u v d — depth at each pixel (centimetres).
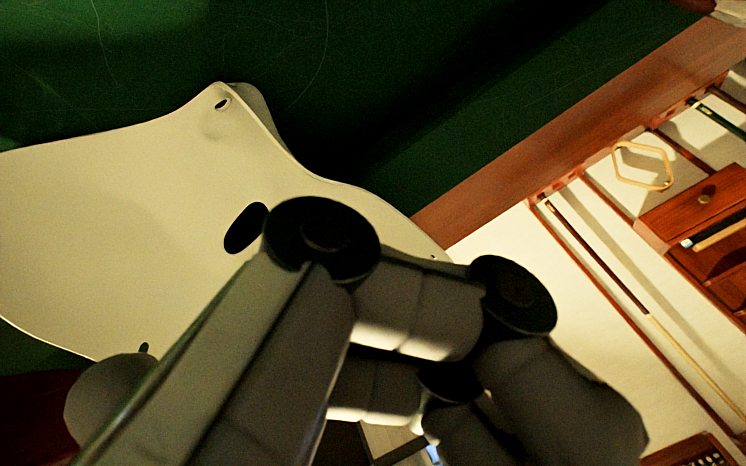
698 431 123.8
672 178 145.4
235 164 16.2
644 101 23.2
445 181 20.7
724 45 21.9
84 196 15.4
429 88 20.5
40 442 32.2
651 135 162.5
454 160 19.6
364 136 21.3
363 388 5.5
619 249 152.2
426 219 23.5
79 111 14.1
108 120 14.7
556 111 19.8
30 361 24.7
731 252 135.5
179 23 13.2
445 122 17.3
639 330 138.1
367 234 5.0
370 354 5.7
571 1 18.7
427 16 17.0
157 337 17.2
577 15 16.2
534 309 5.1
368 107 19.7
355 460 51.2
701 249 136.2
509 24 19.3
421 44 18.0
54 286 15.2
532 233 170.1
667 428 127.2
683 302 137.2
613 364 139.6
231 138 16.2
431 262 5.5
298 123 18.7
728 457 114.6
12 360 23.9
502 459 5.1
